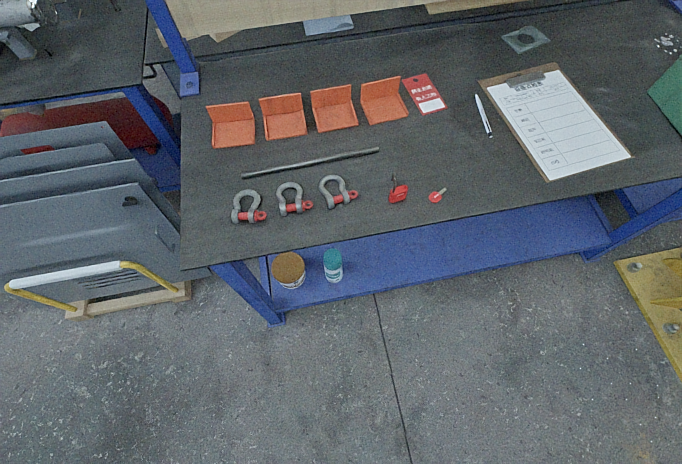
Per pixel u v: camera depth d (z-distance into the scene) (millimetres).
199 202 769
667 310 1411
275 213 754
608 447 1230
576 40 983
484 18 1090
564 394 1305
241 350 1391
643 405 1286
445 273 1332
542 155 807
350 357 1373
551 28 1007
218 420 1284
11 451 1251
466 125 854
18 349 1405
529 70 929
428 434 1255
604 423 1262
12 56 1077
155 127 1211
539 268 1522
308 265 1354
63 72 1042
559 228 1408
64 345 1409
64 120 1404
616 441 1238
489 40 988
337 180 775
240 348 1394
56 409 1308
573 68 934
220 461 1229
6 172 1037
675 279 1466
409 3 896
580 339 1390
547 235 1395
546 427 1260
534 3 1059
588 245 1374
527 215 1435
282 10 848
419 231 1411
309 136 846
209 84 928
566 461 1214
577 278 1500
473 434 1253
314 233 732
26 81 1028
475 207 753
